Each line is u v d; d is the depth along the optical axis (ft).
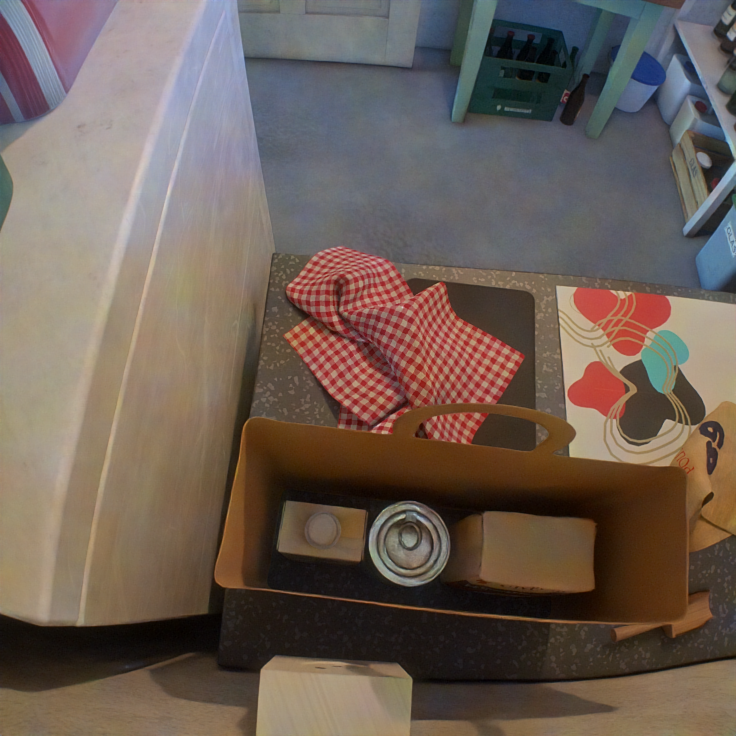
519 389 2.249
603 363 2.314
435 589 1.968
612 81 5.863
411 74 6.960
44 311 1.074
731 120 5.232
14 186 1.186
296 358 2.267
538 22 6.602
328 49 6.772
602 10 5.895
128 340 1.203
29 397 1.008
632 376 2.299
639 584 1.378
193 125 1.524
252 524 1.505
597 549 1.666
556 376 2.293
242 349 2.449
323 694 0.966
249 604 1.921
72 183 1.191
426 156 6.466
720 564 2.030
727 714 1.052
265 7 6.240
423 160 6.441
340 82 6.845
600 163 6.576
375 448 1.380
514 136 6.653
